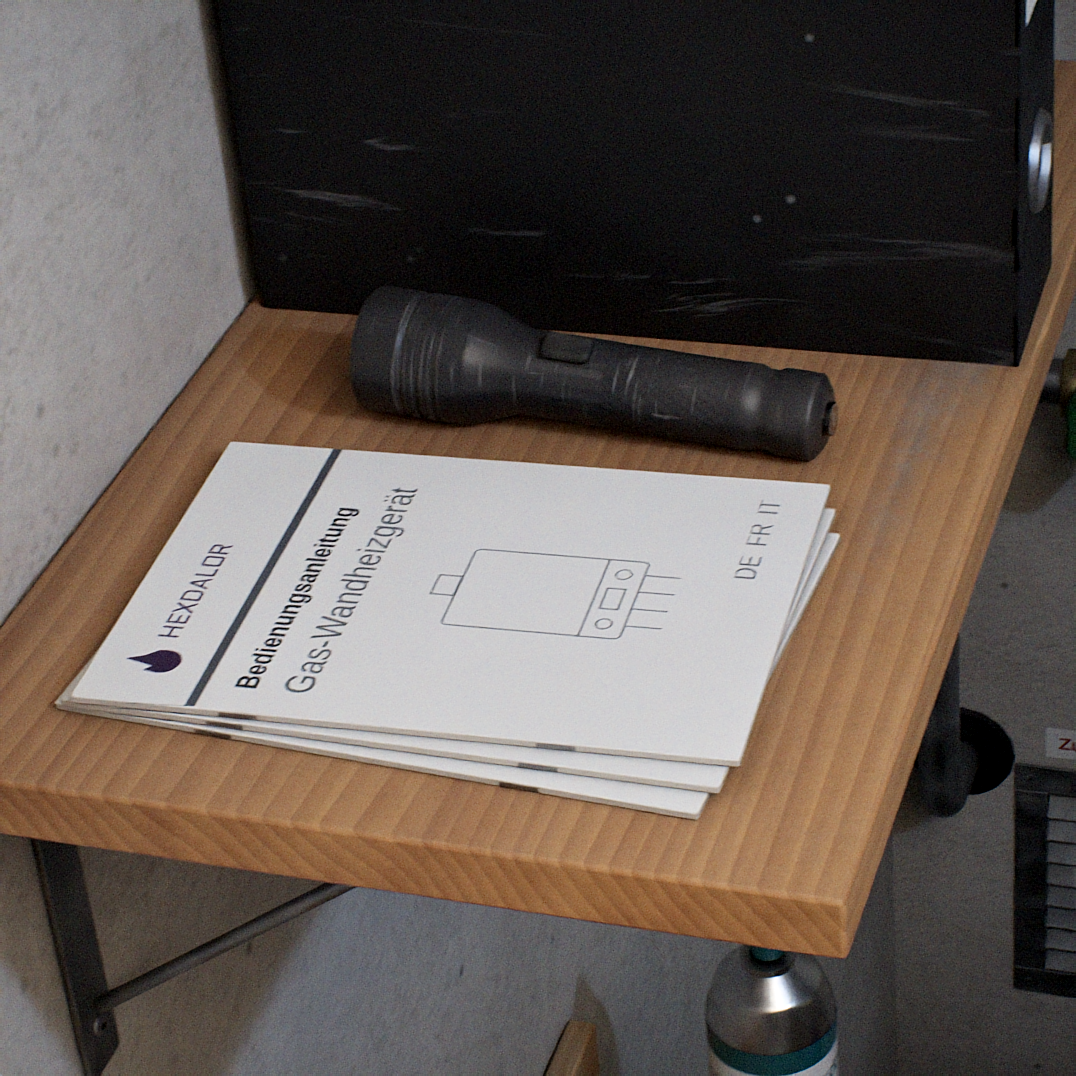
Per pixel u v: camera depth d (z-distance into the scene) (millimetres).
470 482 1015
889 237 1050
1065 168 1184
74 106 1003
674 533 980
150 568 989
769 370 1021
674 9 1025
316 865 893
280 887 1253
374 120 1085
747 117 1040
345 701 919
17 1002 1033
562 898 870
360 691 923
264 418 1079
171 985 1157
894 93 1019
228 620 960
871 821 866
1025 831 2545
